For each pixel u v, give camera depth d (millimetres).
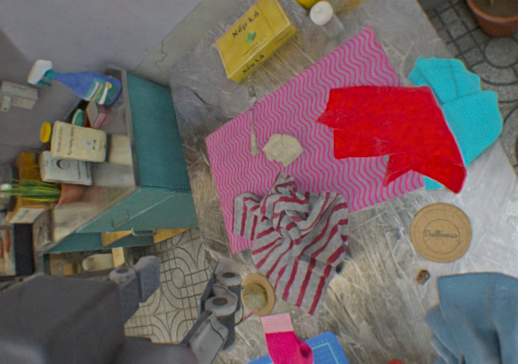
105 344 76
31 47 828
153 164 970
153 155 985
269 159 647
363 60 550
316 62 610
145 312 2105
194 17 914
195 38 998
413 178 481
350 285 528
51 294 75
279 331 601
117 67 992
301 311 581
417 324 454
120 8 807
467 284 414
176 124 1132
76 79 877
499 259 395
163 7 847
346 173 551
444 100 440
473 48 1033
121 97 977
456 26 1073
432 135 434
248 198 627
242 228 683
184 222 1484
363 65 549
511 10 815
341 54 578
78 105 1103
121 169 931
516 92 939
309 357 529
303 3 611
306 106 616
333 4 598
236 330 674
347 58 569
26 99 966
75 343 63
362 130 519
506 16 825
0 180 1172
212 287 163
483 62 1010
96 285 82
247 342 652
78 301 72
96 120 1025
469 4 882
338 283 542
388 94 491
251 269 664
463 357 364
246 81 724
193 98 840
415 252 469
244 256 679
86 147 934
